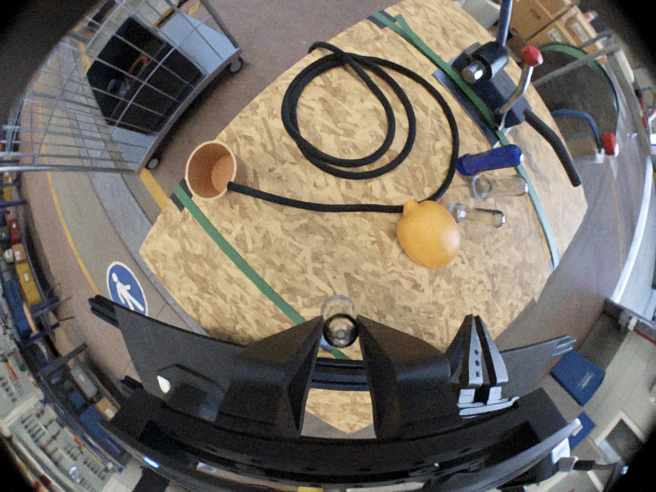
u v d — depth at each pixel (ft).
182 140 3.014
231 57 2.284
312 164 0.915
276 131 0.895
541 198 0.851
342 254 0.979
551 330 3.279
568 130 1.482
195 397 0.927
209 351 0.956
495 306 0.985
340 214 0.948
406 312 1.014
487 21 0.831
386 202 0.926
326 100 0.857
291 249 0.988
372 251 0.969
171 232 1.011
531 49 0.291
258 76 2.771
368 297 1.009
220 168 0.916
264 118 0.886
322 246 0.977
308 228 0.966
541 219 0.848
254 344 0.259
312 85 0.846
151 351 1.008
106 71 1.798
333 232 0.963
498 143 0.827
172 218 0.996
